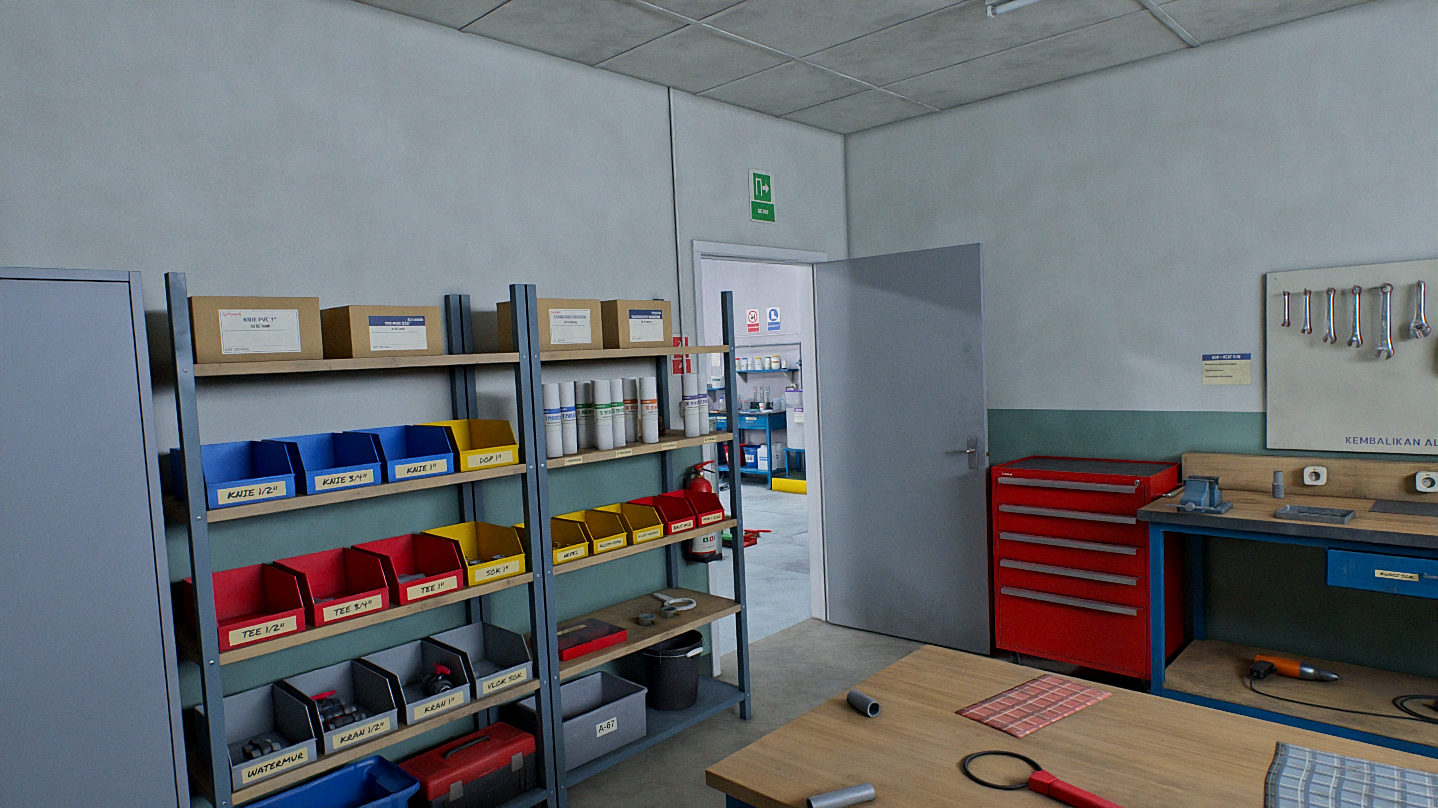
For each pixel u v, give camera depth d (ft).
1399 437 10.453
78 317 6.132
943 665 6.237
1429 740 8.872
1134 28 10.883
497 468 8.708
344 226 8.976
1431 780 4.363
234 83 8.185
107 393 6.266
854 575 15.067
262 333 7.185
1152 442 12.466
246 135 8.268
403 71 9.432
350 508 9.062
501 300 10.389
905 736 5.135
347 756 7.613
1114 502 11.458
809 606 16.631
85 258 7.345
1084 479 11.707
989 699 5.592
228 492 6.919
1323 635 11.215
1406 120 10.212
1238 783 4.429
